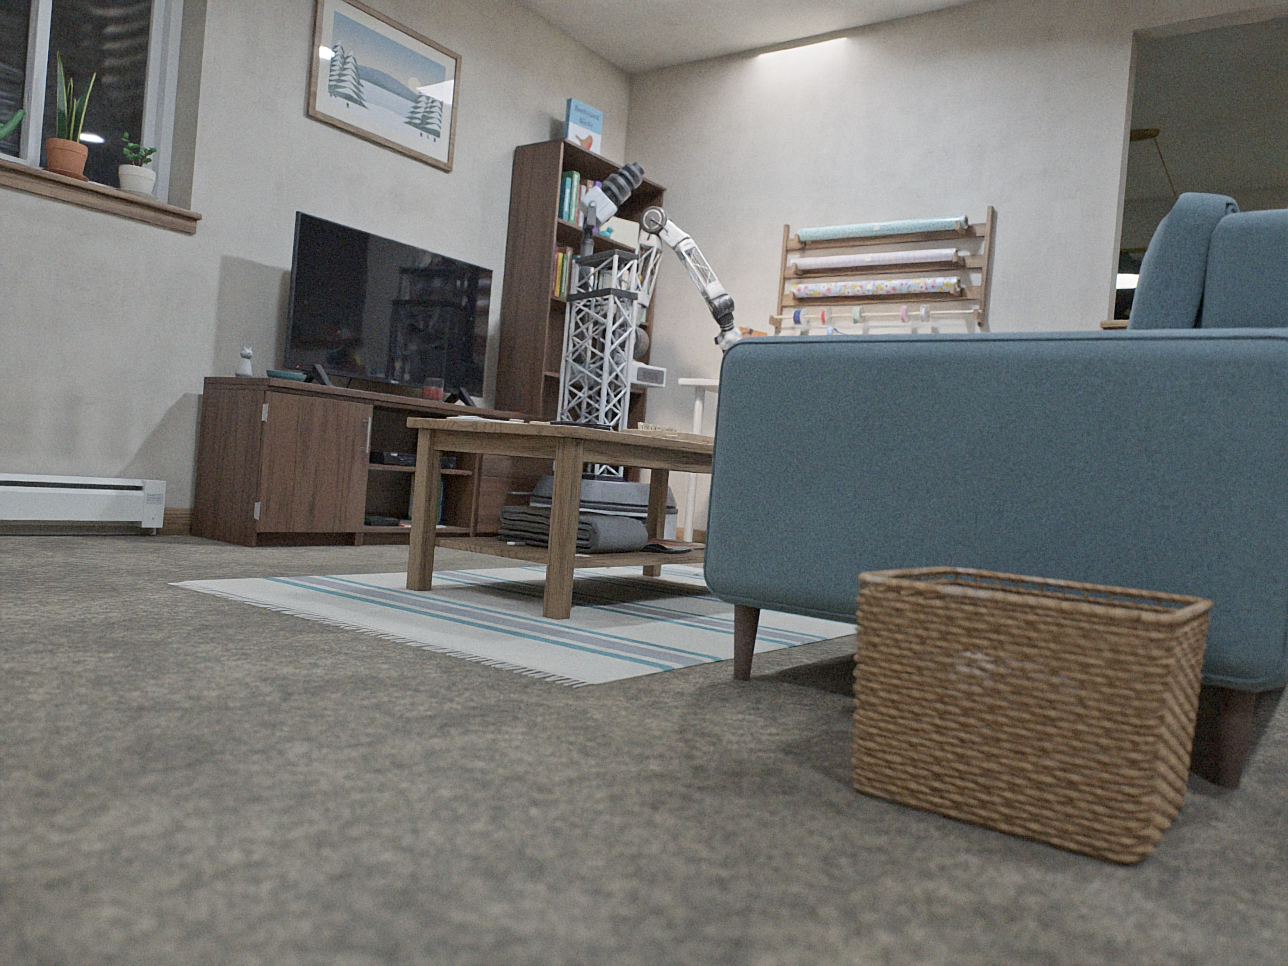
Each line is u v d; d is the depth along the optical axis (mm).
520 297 4505
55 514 3013
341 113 3803
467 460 3997
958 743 1059
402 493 4193
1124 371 1333
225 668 1484
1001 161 4072
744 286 4767
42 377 3026
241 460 3245
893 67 4366
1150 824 985
